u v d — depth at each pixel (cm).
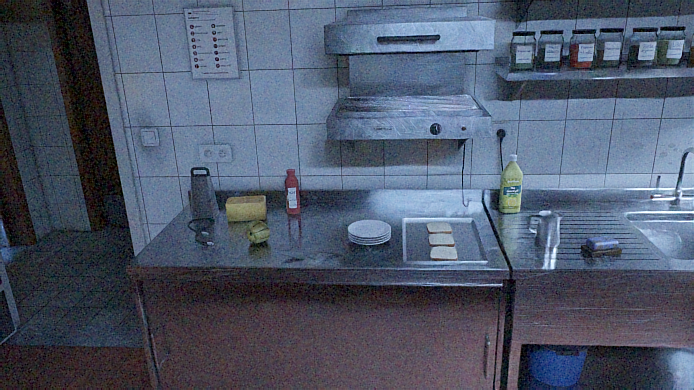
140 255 207.7
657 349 250.0
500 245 209.0
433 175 250.2
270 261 198.9
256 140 251.9
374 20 211.2
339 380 212.2
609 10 219.5
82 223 458.6
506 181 228.6
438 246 202.1
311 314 203.0
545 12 221.9
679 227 231.2
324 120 245.8
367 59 223.8
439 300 195.9
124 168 261.3
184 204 266.7
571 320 193.5
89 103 429.3
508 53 228.7
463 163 235.3
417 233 217.1
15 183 417.9
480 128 193.6
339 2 227.6
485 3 222.7
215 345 214.3
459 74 222.6
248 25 234.2
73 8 404.5
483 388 207.5
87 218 456.5
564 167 243.5
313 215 240.2
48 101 423.3
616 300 189.2
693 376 231.8
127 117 253.6
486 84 233.9
